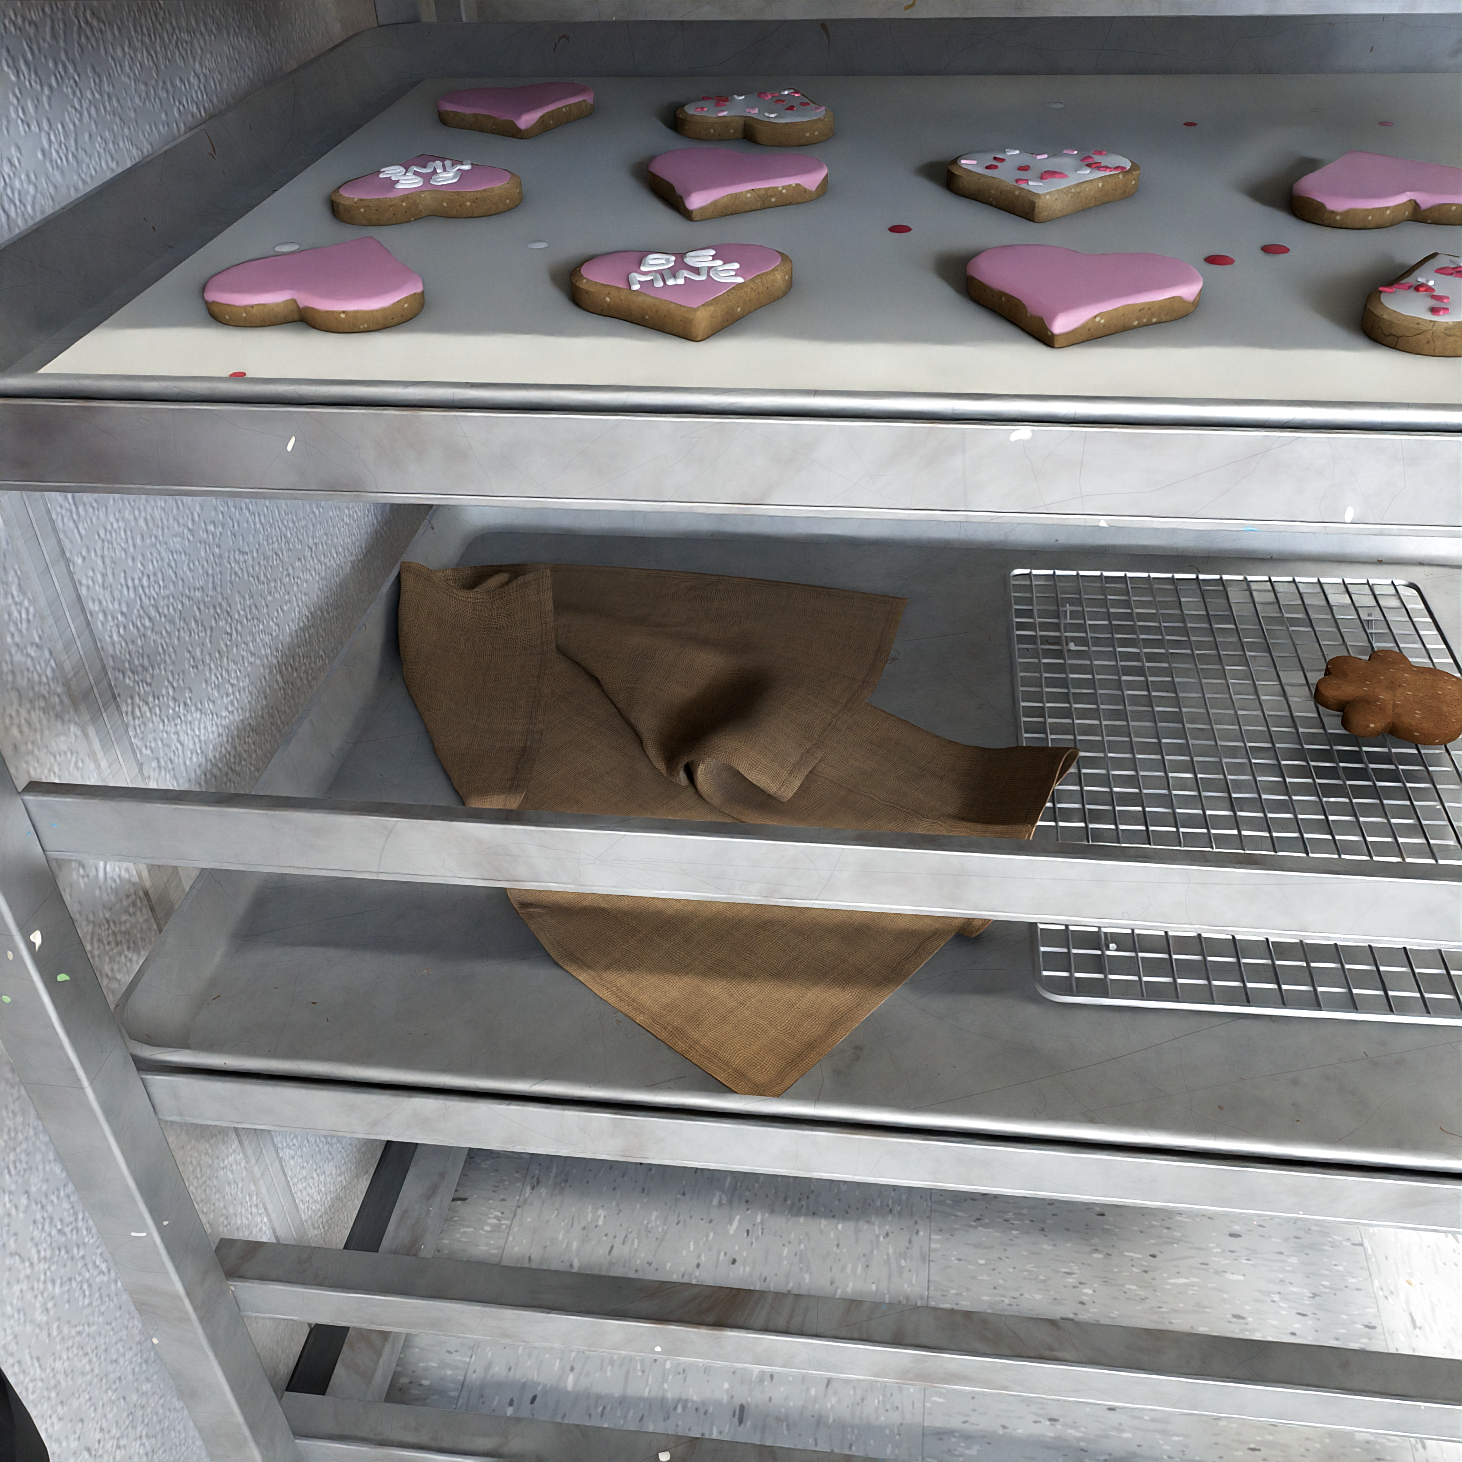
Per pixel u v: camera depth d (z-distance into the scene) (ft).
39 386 1.167
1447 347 1.274
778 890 1.368
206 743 2.321
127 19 1.987
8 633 1.807
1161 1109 1.672
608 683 2.350
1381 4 2.445
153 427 1.152
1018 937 1.906
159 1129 1.719
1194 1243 3.338
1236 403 1.055
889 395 1.087
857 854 1.328
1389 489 1.051
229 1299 1.926
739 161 1.757
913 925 1.924
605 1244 3.384
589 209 1.723
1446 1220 1.531
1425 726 2.106
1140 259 1.422
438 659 2.454
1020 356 1.313
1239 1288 3.242
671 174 1.719
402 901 2.000
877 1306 1.946
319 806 1.511
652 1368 3.131
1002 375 1.279
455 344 1.381
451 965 1.897
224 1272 2.019
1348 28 2.188
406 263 1.581
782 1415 3.038
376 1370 2.514
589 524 2.854
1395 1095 1.678
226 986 1.878
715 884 1.374
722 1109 1.608
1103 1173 1.557
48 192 1.836
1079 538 2.738
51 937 1.481
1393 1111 1.660
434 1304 1.892
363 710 2.368
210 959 1.902
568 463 1.124
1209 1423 2.996
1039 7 2.527
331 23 2.627
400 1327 1.938
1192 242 1.556
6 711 1.811
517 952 1.912
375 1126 1.674
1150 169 1.786
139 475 1.181
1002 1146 1.557
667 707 2.299
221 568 2.337
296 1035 1.806
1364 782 2.061
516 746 2.263
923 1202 3.450
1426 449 1.029
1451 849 2.020
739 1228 3.408
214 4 2.215
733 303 1.389
